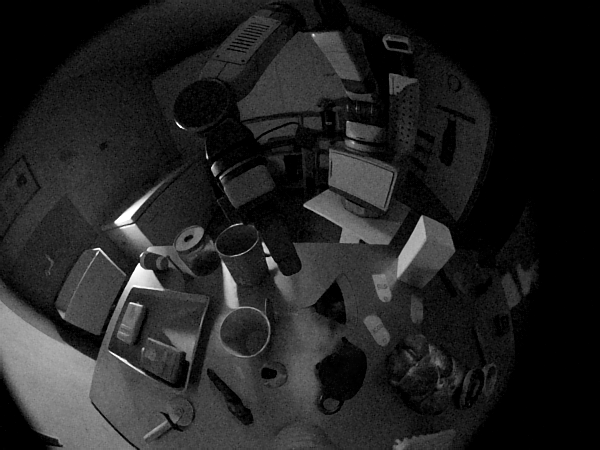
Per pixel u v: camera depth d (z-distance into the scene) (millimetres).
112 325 398
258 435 194
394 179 339
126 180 1451
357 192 480
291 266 200
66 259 844
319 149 1946
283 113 1628
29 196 354
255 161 159
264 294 378
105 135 976
